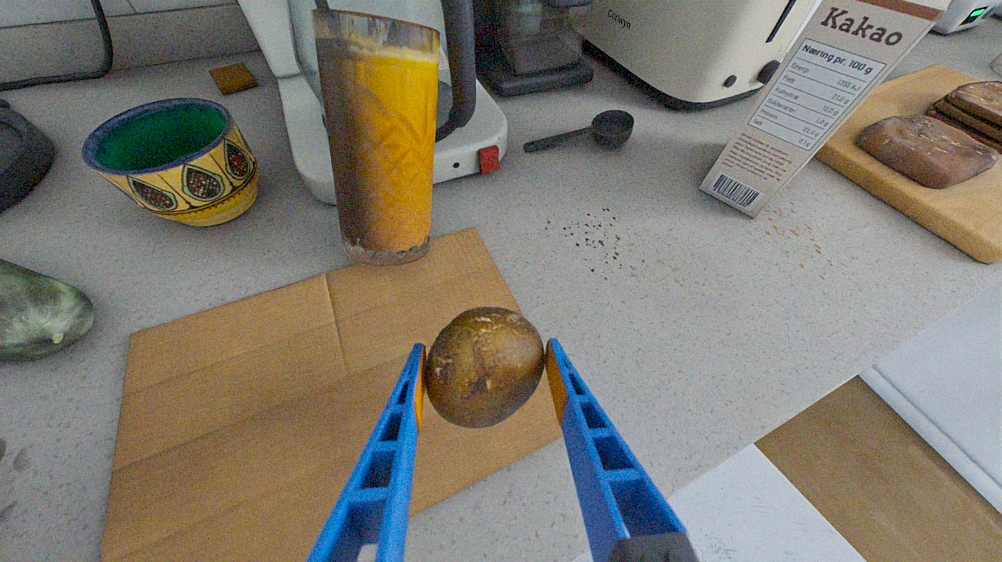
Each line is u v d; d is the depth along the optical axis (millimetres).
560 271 272
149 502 175
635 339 242
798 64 234
